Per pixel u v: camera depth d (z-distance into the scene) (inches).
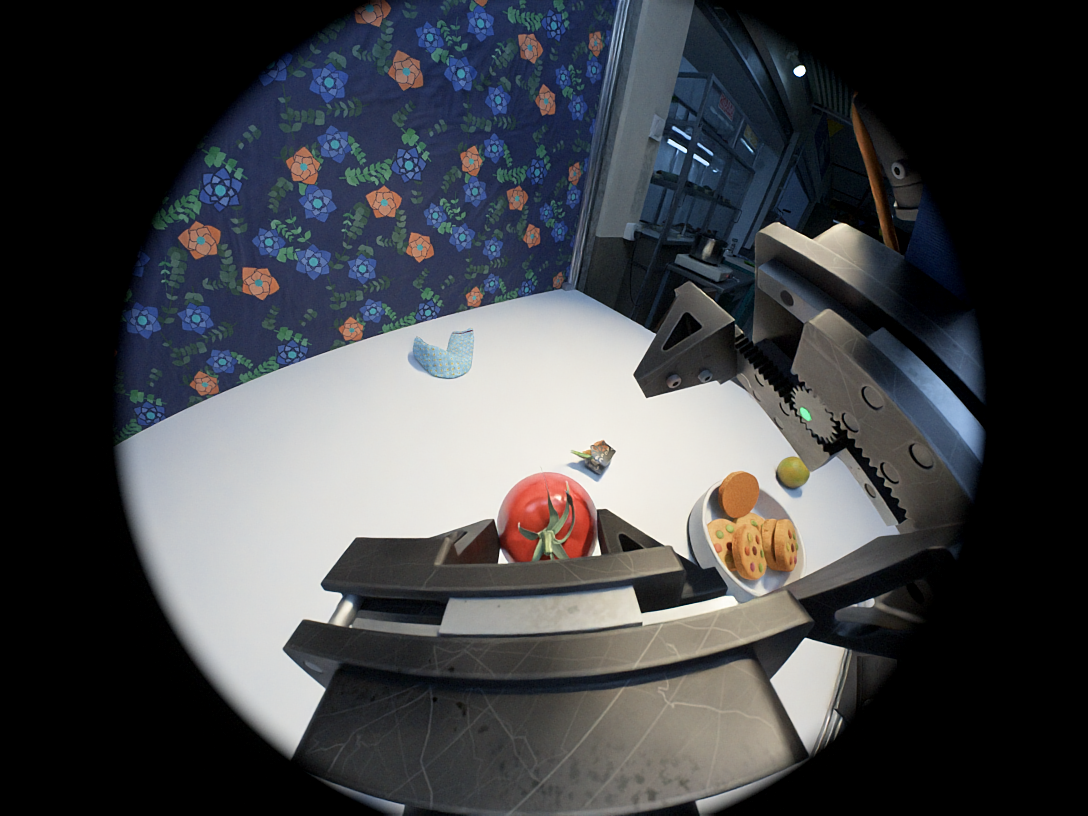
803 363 2.53
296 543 11.82
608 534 3.66
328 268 19.41
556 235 33.85
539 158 25.28
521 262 33.08
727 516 16.30
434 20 11.66
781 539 12.54
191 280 12.27
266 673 7.31
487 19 13.29
